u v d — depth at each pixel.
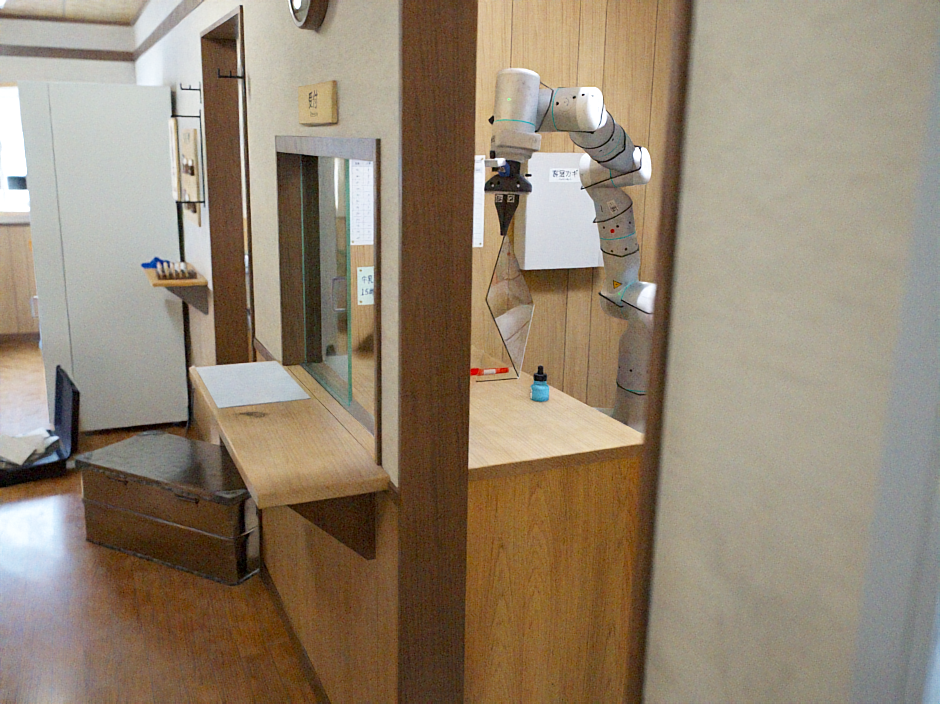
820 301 0.727
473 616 1.937
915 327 0.639
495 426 2.113
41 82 4.267
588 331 3.187
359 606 2.093
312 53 2.092
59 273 4.485
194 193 4.075
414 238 1.606
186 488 3.199
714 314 0.849
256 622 2.972
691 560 0.911
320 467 1.830
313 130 2.138
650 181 3.155
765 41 0.760
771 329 0.780
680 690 0.946
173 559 3.322
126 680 2.645
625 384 2.548
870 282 0.680
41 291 4.469
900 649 0.673
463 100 1.587
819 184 0.718
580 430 2.096
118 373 4.710
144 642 2.845
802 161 0.733
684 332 0.893
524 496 1.923
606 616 2.096
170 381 4.831
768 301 0.781
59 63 6.506
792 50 0.733
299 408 2.221
